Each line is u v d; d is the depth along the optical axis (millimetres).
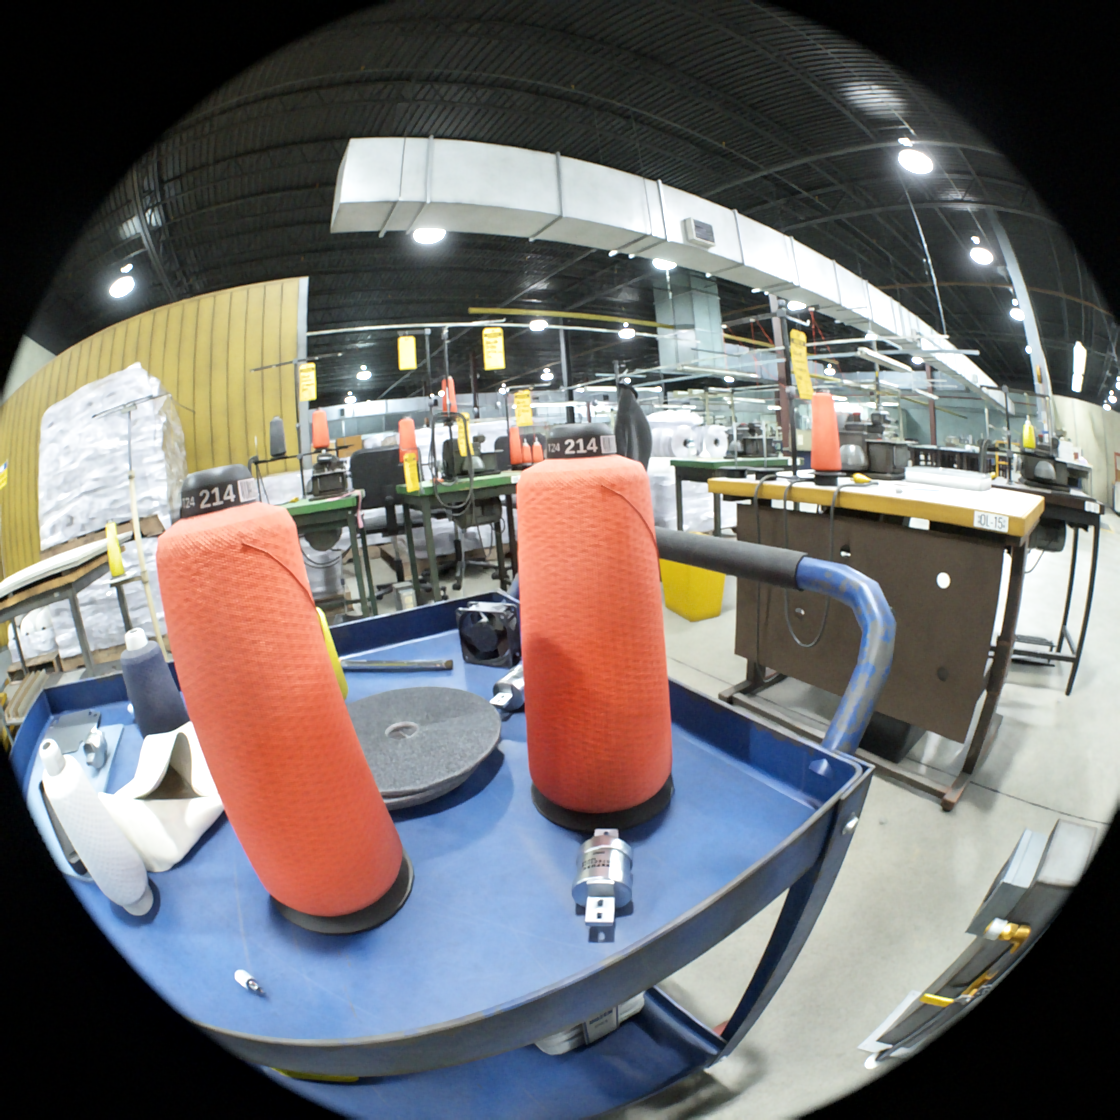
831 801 210
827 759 252
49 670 1754
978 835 739
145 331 2601
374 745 325
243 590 155
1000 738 1057
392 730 355
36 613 1788
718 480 1413
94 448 1751
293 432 3640
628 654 249
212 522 151
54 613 1694
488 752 321
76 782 119
